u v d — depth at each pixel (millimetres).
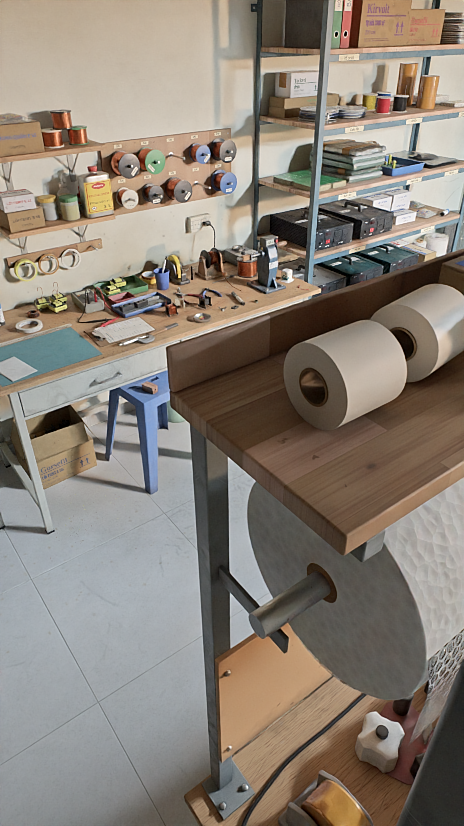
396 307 441
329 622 558
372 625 498
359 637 523
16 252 2368
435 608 450
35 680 1852
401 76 2963
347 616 527
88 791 1584
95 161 2389
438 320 432
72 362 2067
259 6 2480
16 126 2013
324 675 885
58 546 2326
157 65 2359
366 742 876
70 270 2546
